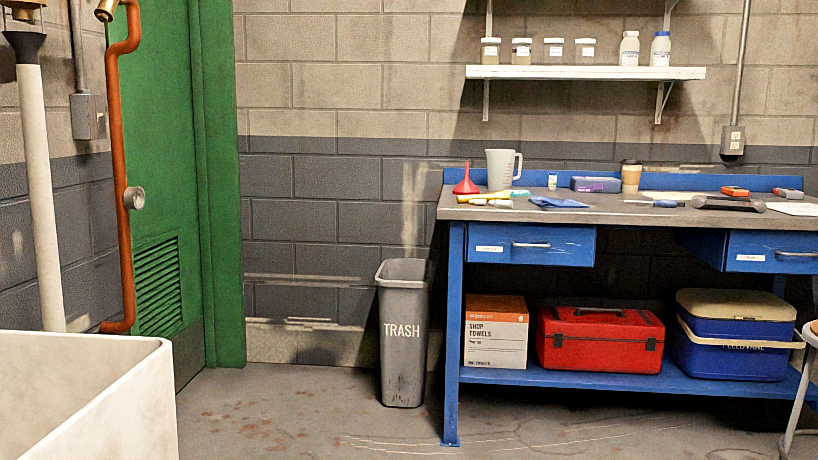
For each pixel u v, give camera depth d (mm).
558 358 2544
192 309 2865
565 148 2778
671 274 2845
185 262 2775
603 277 2875
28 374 1079
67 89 1647
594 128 2750
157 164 2492
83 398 1078
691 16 2626
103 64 1807
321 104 2837
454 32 2724
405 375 2624
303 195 2928
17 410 1095
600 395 2816
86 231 1751
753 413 2669
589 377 2506
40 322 1570
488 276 2924
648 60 2675
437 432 2475
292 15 2772
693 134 2717
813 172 2703
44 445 723
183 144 2717
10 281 1461
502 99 2761
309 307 3034
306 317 3046
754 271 2145
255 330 3083
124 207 1759
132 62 2280
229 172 2855
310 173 2904
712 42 2638
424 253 2930
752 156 2713
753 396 2405
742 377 2476
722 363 2470
